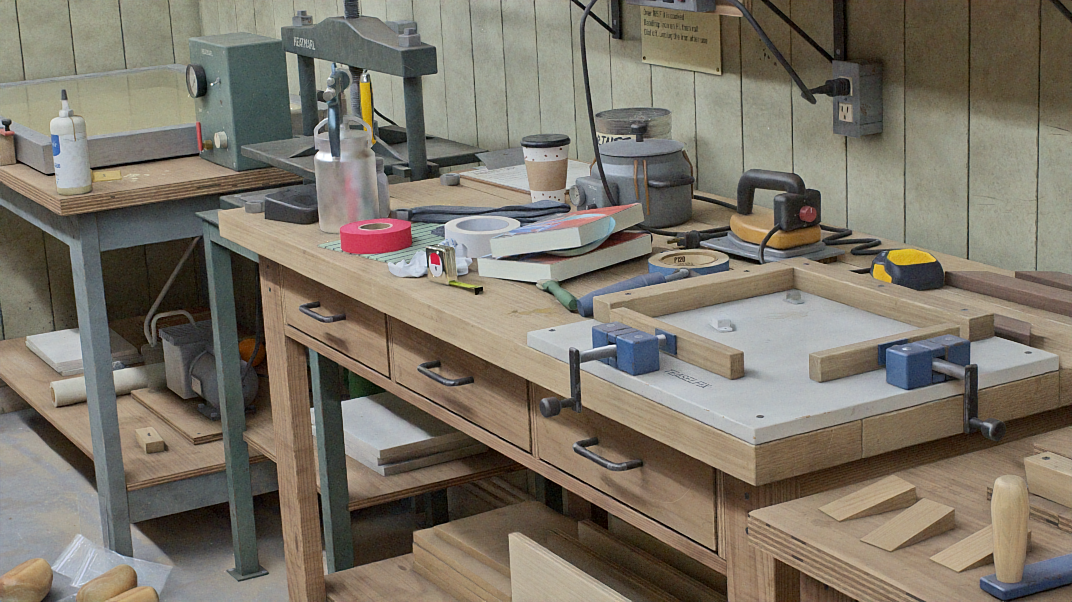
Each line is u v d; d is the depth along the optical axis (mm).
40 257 5234
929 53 2700
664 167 2925
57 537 4303
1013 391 2103
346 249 2877
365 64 3529
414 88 3435
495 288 2629
